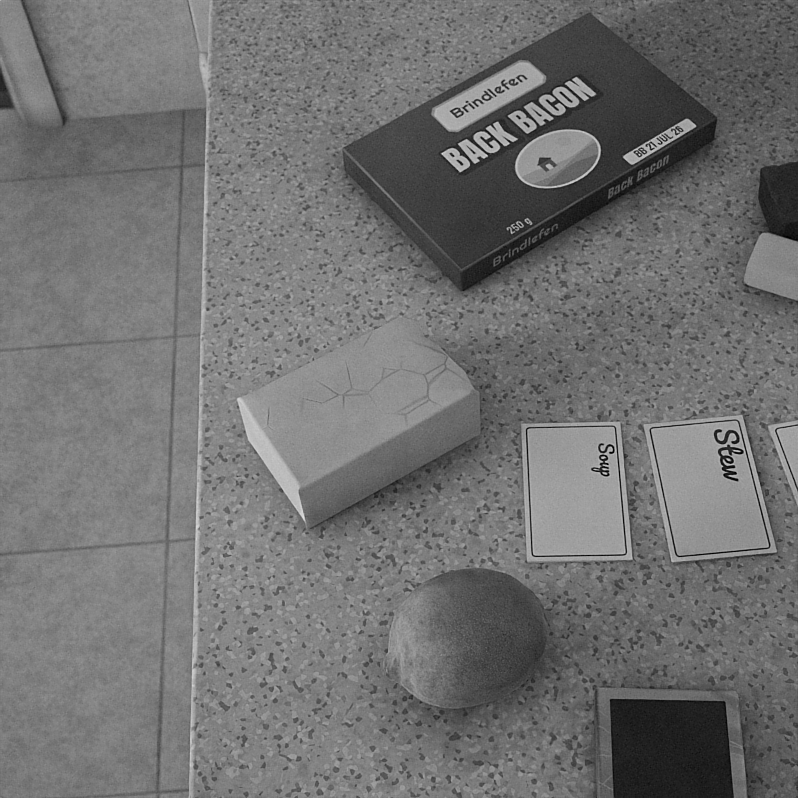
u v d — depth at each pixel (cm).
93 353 188.3
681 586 64.5
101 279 195.3
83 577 169.5
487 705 61.9
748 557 65.2
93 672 162.6
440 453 68.8
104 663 163.1
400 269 75.8
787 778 59.3
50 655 164.1
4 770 156.6
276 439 65.7
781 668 62.1
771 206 75.1
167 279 194.7
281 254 76.9
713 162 78.9
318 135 81.8
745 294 73.6
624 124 78.4
